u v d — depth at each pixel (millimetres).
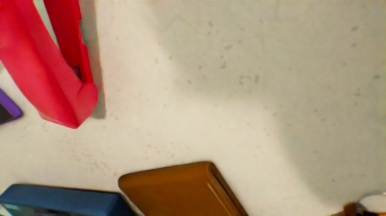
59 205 333
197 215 269
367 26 142
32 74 177
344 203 221
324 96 172
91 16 193
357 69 156
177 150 249
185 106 214
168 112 224
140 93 222
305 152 203
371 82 158
